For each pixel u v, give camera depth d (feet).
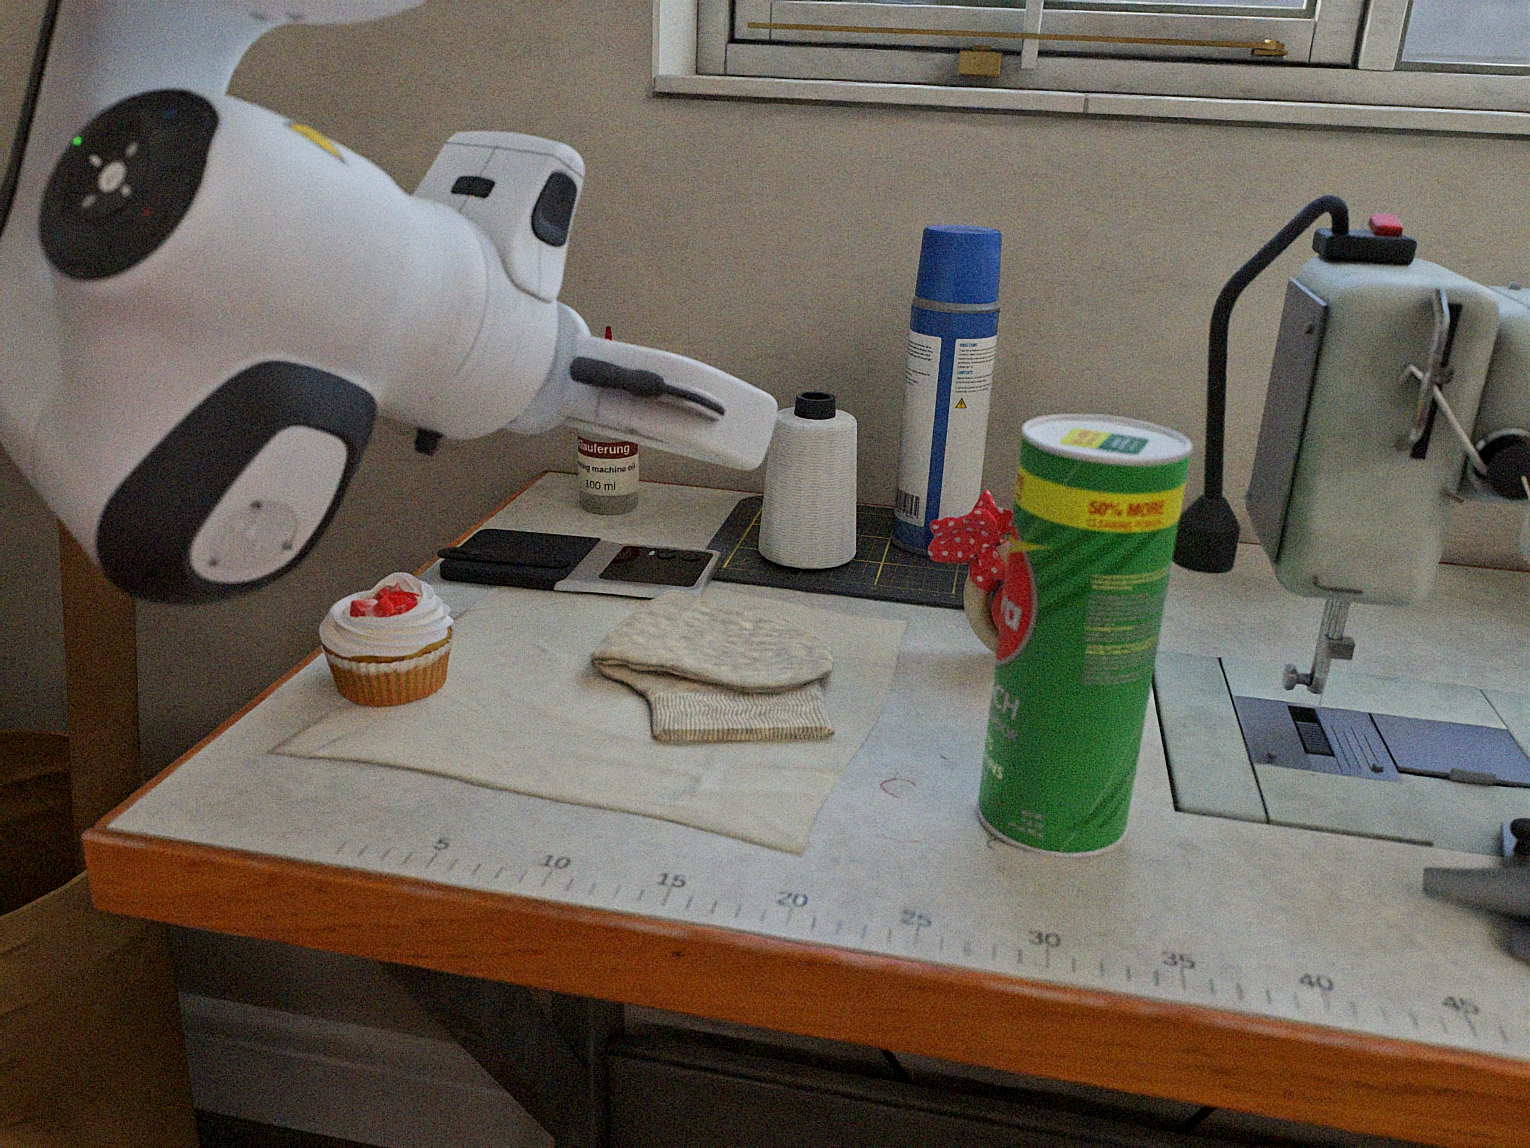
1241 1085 1.532
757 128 3.030
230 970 4.343
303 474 1.510
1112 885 1.753
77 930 2.976
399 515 3.592
